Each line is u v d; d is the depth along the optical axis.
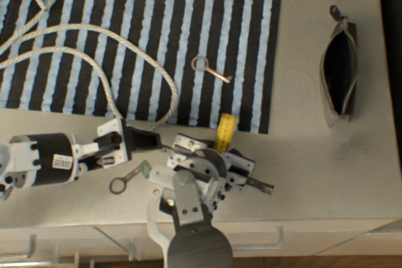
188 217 0.591
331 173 0.836
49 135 0.630
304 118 0.859
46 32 0.881
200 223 0.591
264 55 0.882
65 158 0.622
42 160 0.607
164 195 0.622
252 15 0.901
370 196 0.827
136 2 0.904
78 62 0.874
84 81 0.865
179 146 0.762
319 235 1.039
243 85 0.867
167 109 0.855
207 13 0.901
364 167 0.839
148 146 0.662
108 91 0.853
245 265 1.579
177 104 0.857
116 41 0.884
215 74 0.866
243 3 0.906
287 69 0.880
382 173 0.837
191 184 0.605
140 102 0.857
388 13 1.049
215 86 0.866
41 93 0.859
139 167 0.830
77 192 0.822
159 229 0.895
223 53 0.882
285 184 0.830
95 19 0.894
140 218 0.813
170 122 0.849
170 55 0.879
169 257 0.574
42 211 0.814
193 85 0.866
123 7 0.901
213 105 0.858
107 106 0.854
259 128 0.849
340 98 0.832
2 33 0.885
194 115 0.853
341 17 0.837
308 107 0.864
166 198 0.622
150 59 0.869
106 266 1.573
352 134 0.853
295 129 0.854
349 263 1.586
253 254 1.421
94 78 0.867
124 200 0.820
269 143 0.847
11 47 0.879
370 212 0.821
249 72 0.873
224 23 0.896
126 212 0.815
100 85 0.864
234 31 0.893
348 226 0.919
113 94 0.860
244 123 0.850
